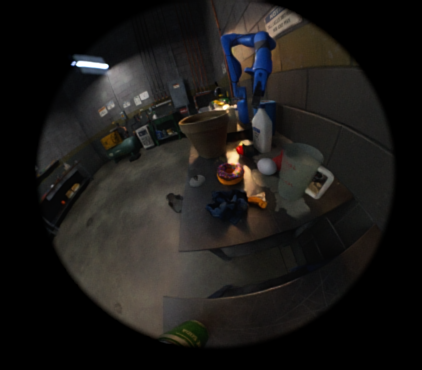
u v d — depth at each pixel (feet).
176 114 10.589
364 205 0.610
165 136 10.898
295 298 0.375
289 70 1.216
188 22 4.624
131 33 4.192
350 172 0.794
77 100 6.406
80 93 6.101
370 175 0.536
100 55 4.492
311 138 1.362
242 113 2.888
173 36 5.498
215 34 3.581
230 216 1.018
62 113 5.423
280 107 1.898
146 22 3.840
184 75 8.244
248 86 2.976
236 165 1.383
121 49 4.992
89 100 7.097
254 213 1.001
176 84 8.355
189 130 1.444
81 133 8.735
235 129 2.415
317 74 0.796
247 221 0.955
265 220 0.919
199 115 1.948
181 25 4.841
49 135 4.231
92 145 10.634
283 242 2.143
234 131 2.439
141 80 7.713
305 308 0.291
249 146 1.575
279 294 0.436
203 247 0.839
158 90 8.755
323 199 0.883
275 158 1.423
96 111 8.210
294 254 2.198
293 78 1.221
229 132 2.442
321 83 0.814
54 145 4.995
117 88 7.503
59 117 5.131
